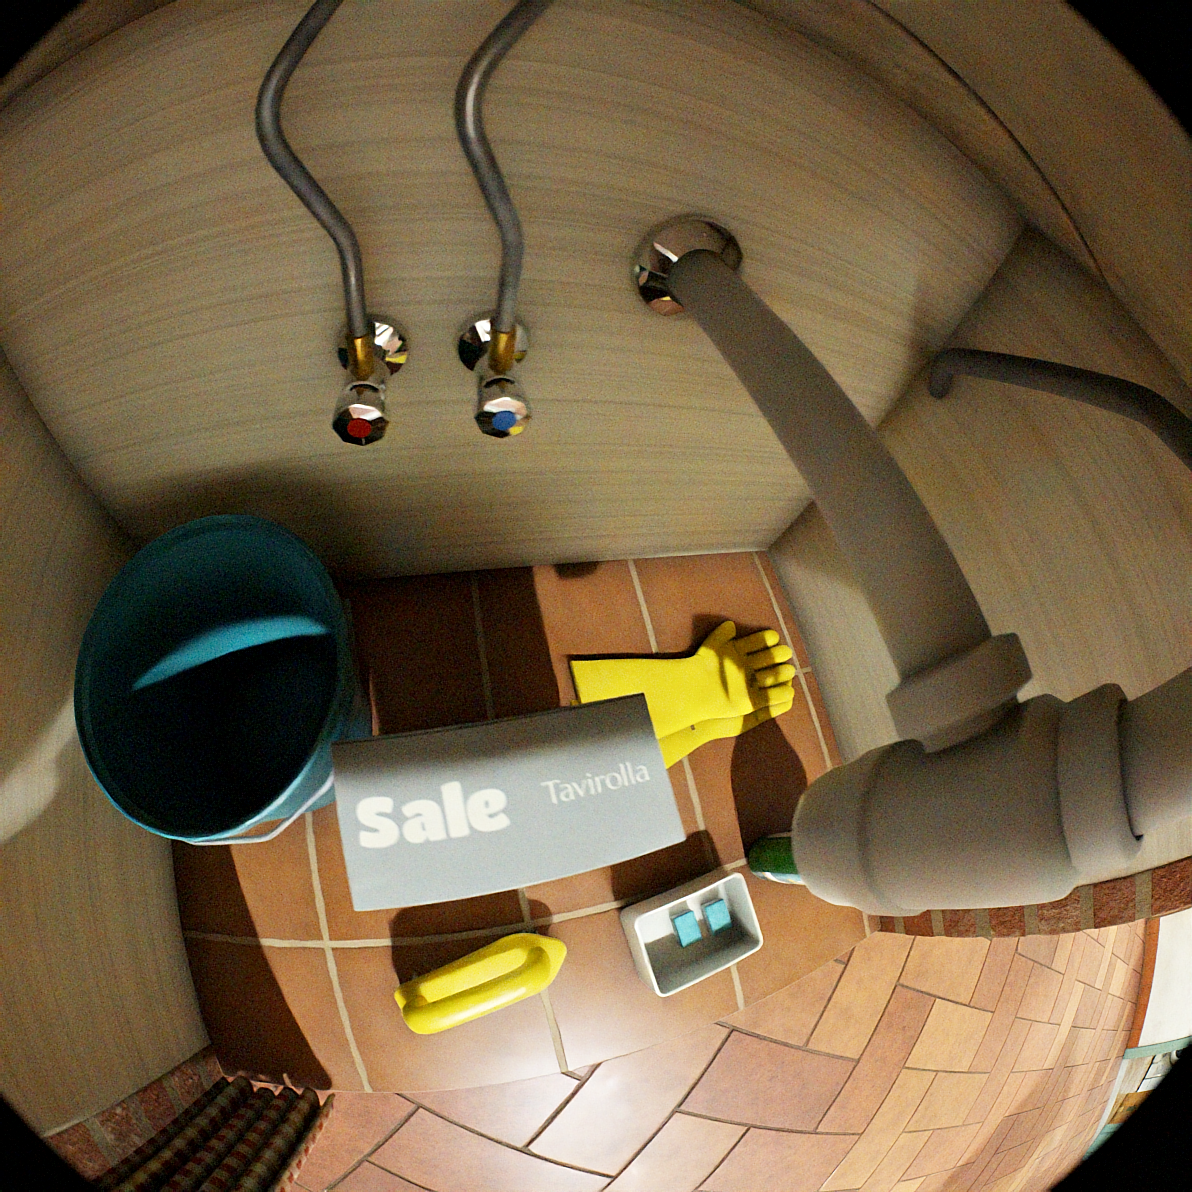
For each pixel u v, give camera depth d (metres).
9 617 0.152
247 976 0.266
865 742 0.471
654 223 0.217
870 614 0.464
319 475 0.343
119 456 0.244
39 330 0.124
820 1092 0.335
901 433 0.392
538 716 0.244
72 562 0.231
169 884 0.279
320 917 0.322
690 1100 0.335
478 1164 0.248
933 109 0.102
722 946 0.372
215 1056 0.199
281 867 0.335
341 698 0.242
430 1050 0.277
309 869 0.342
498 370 0.242
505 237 0.174
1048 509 0.244
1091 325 0.158
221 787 0.313
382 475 0.363
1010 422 0.266
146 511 0.304
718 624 0.566
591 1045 0.306
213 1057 0.195
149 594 0.263
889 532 0.131
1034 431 0.244
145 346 0.186
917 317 0.288
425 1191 0.201
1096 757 0.055
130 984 0.156
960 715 0.099
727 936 0.380
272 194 0.147
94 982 0.118
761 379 0.180
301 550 0.284
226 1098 0.147
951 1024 0.382
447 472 0.380
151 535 0.331
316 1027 0.260
